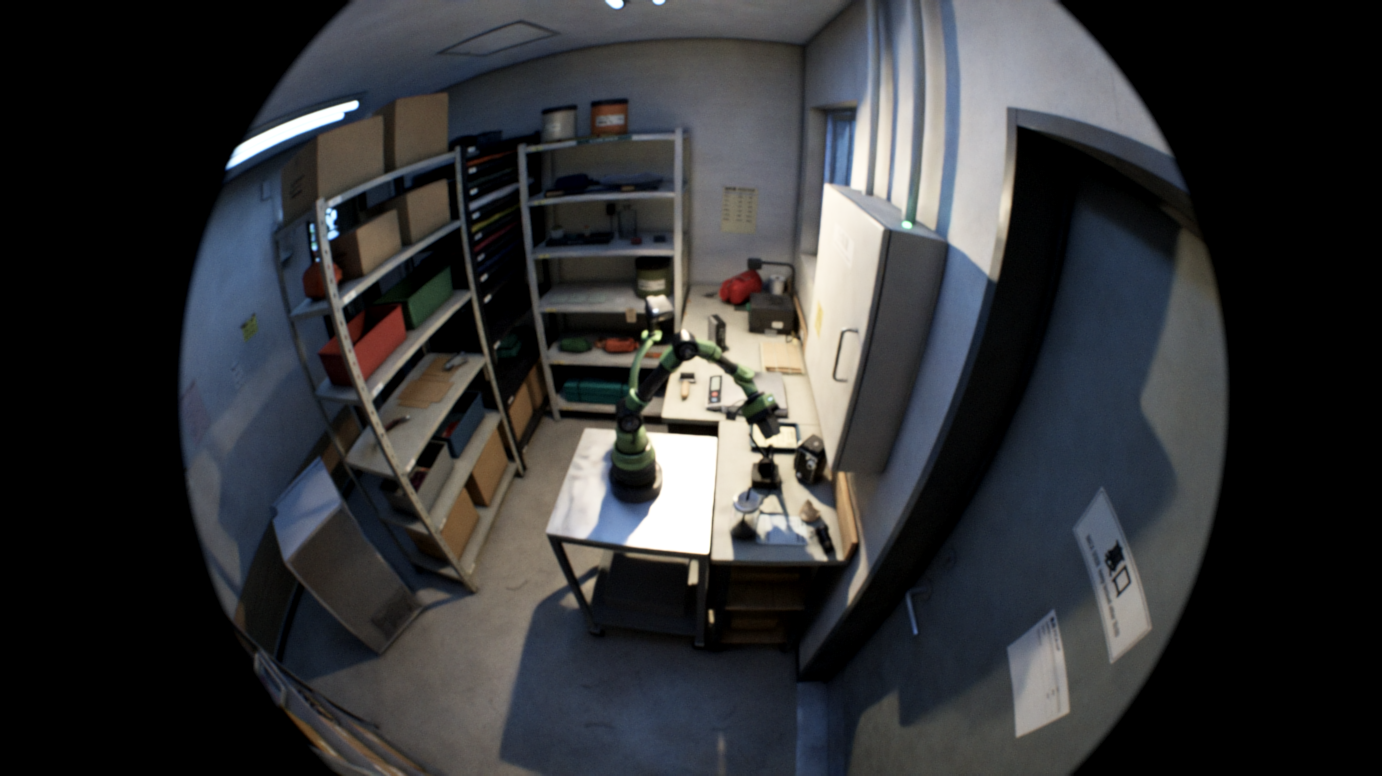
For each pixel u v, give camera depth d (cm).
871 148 90.0
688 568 170.5
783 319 214.7
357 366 102.7
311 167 61.4
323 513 105.8
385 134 93.8
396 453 138.6
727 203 240.9
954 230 63.0
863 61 93.0
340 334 92.1
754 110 204.8
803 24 129.5
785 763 117.7
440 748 98.3
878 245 69.3
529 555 203.6
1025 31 21.1
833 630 118.4
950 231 64.6
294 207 68.3
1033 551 49.6
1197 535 10.7
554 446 273.1
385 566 137.7
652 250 220.4
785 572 142.6
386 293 148.3
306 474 119.8
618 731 130.6
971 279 59.0
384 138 94.7
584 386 280.3
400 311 133.8
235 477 90.9
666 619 159.4
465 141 159.5
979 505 71.5
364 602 123.3
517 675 146.0
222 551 61.5
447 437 179.4
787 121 207.1
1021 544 53.8
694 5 113.2
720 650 167.5
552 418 296.0
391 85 115.4
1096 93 14.8
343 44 37.0
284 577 119.9
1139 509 25.0
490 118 204.6
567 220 250.6
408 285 165.3
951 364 67.6
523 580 190.4
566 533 120.9
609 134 185.8
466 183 152.9
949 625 71.7
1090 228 35.1
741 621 156.6
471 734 112.1
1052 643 35.5
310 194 67.1
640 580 164.1
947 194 63.4
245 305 98.4
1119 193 25.2
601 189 203.6
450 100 191.0
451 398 169.6
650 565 170.4
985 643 55.4
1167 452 20.7
